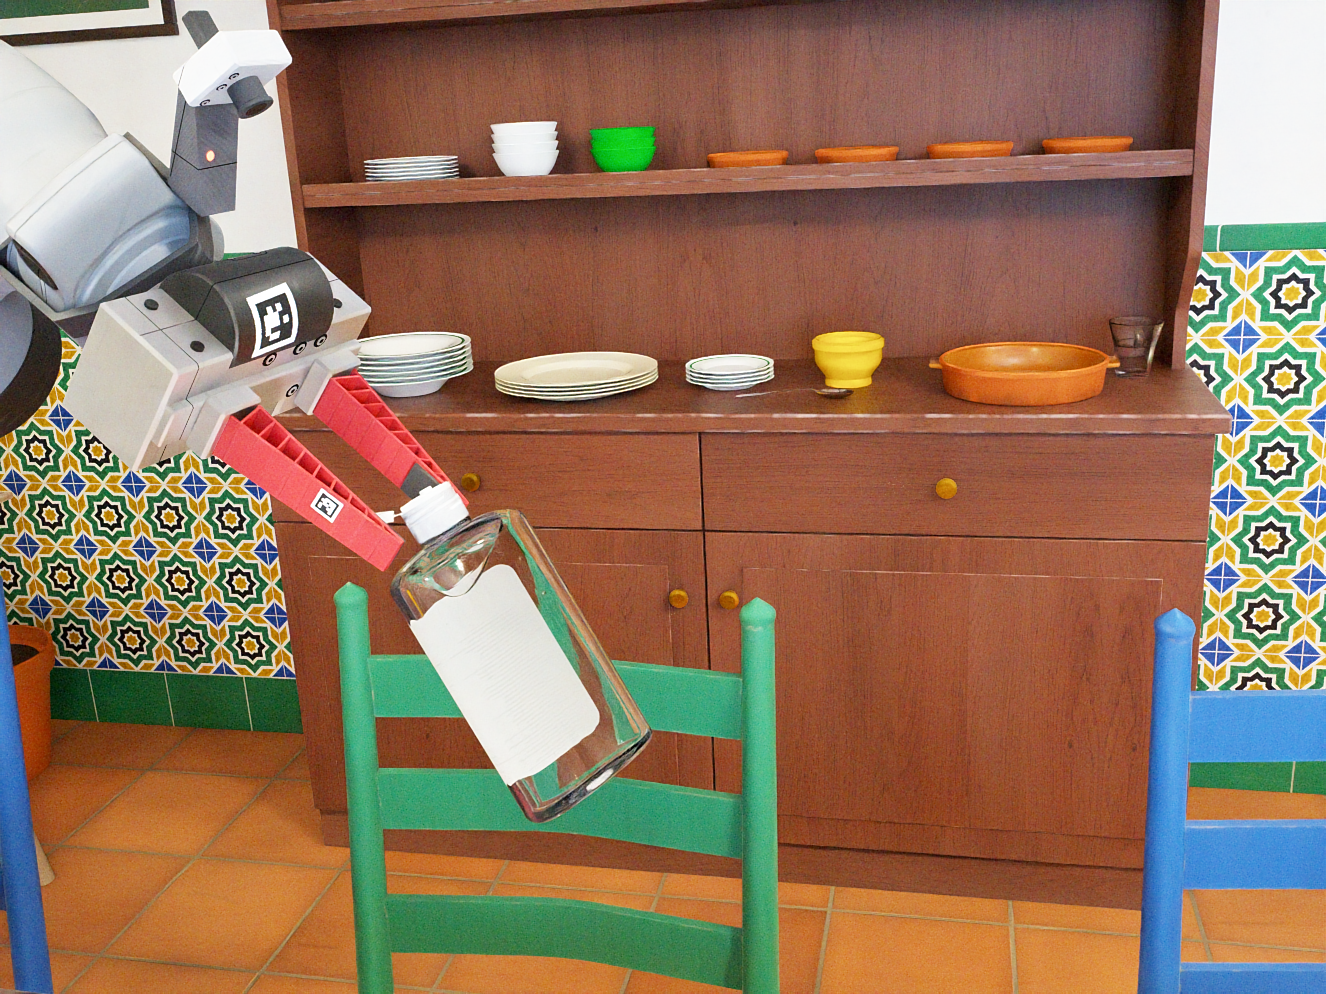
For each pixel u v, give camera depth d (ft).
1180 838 3.292
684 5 7.014
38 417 9.311
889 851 7.296
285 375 2.027
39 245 1.770
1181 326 7.025
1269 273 7.304
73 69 8.501
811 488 6.697
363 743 3.754
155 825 8.474
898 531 6.666
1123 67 7.080
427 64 7.885
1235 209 7.274
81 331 1.956
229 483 9.137
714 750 7.269
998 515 6.531
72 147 1.976
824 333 7.856
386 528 1.896
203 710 9.759
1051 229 7.406
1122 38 7.040
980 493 6.517
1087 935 6.903
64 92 2.055
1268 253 7.274
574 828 3.760
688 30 7.505
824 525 6.741
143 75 8.410
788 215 7.694
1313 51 6.963
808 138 7.541
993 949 6.830
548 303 8.169
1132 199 7.268
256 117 8.332
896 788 7.084
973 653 6.761
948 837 7.120
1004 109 7.271
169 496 9.274
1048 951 6.792
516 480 7.036
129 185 1.824
